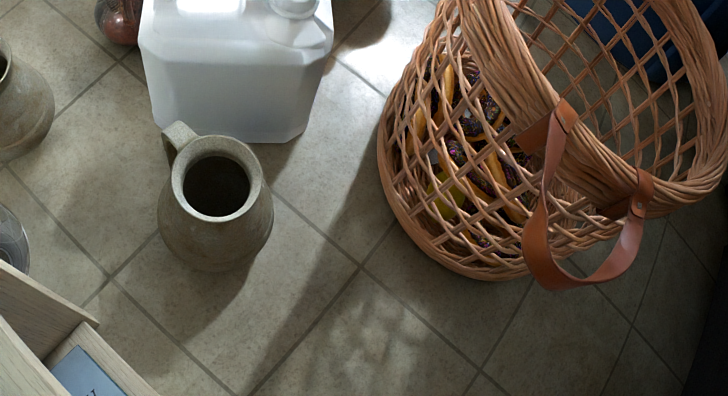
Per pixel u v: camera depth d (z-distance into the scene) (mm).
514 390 564
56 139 735
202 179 672
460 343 599
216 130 695
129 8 696
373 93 754
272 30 545
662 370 537
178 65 561
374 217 676
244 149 538
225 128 688
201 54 549
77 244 672
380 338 610
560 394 552
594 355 568
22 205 695
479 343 596
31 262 662
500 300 618
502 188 431
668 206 284
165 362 608
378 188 693
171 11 553
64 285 649
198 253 570
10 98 613
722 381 371
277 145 723
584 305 602
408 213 618
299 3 517
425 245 612
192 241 558
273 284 645
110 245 670
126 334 623
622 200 300
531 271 256
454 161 594
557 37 801
